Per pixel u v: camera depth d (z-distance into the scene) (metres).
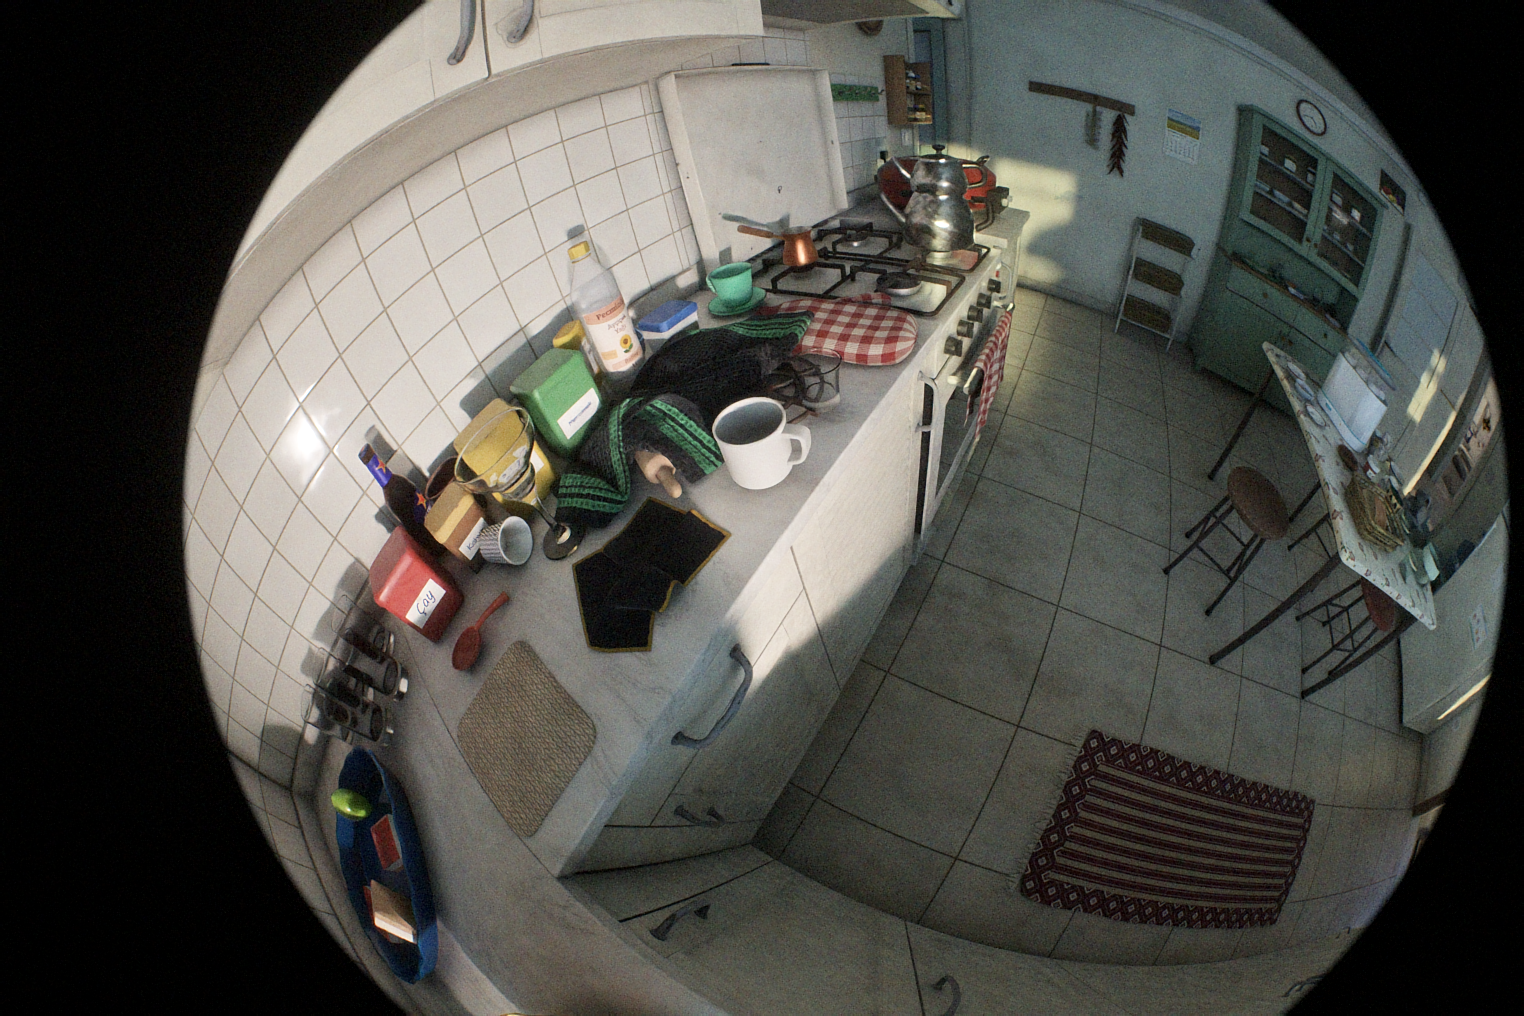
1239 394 1.958
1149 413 1.844
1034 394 1.951
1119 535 1.438
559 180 0.466
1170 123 1.191
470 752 0.296
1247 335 1.650
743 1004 0.201
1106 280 2.336
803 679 0.794
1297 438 1.700
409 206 0.246
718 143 0.687
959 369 0.955
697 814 0.535
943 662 1.236
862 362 0.608
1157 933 0.559
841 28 0.732
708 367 0.576
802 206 1.024
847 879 0.866
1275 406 1.893
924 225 0.865
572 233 0.553
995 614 1.312
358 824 0.167
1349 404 0.630
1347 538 0.495
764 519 0.466
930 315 0.757
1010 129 1.833
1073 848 0.826
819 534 0.600
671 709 0.357
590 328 0.523
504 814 0.260
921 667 1.234
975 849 0.886
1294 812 0.606
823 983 0.302
